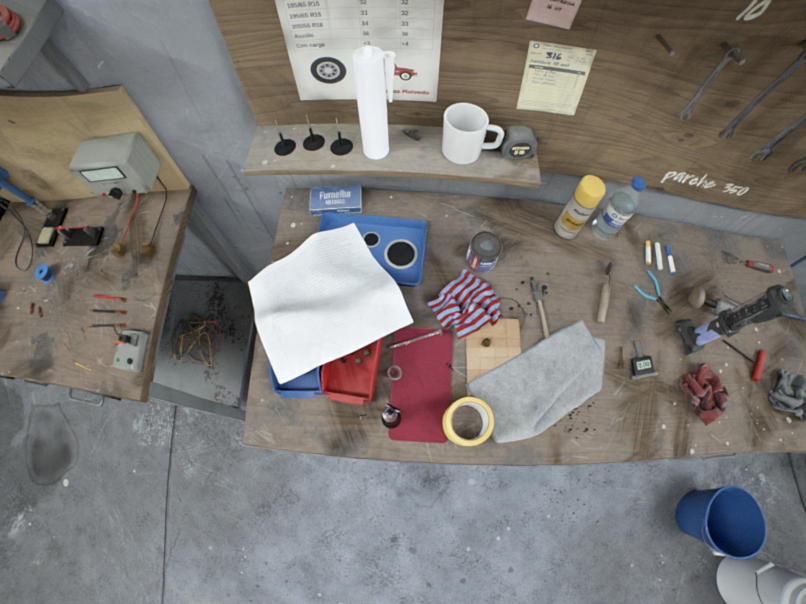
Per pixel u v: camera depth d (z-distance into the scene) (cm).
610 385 89.8
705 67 55.1
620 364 90.6
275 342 86.5
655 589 143.2
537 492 161.1
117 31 57.8
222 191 111.3
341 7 54.6
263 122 81.8
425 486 163.3
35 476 161.0
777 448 82.6
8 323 94.5
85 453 165.5
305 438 87.3
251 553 153.7
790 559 145.3
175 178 100.9
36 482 160.1
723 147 71.2
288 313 88.3
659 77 59.0
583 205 87.2
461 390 90.3
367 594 148.5
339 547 155.3
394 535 156.9
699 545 148.2
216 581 148.8
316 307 90.1
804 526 149.4
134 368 87.3
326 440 87.2
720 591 140.8
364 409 89.3
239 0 52.3
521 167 78.0
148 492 160.8
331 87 72.3
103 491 159.9
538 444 86.2
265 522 158.4
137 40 59.7
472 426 87.8
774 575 126.1
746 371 89.4
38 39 51.1
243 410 173.7
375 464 166.4
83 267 99.6
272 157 79.6
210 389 156.6
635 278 98.2
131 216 103.3
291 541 155.9
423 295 97.3
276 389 87.9
